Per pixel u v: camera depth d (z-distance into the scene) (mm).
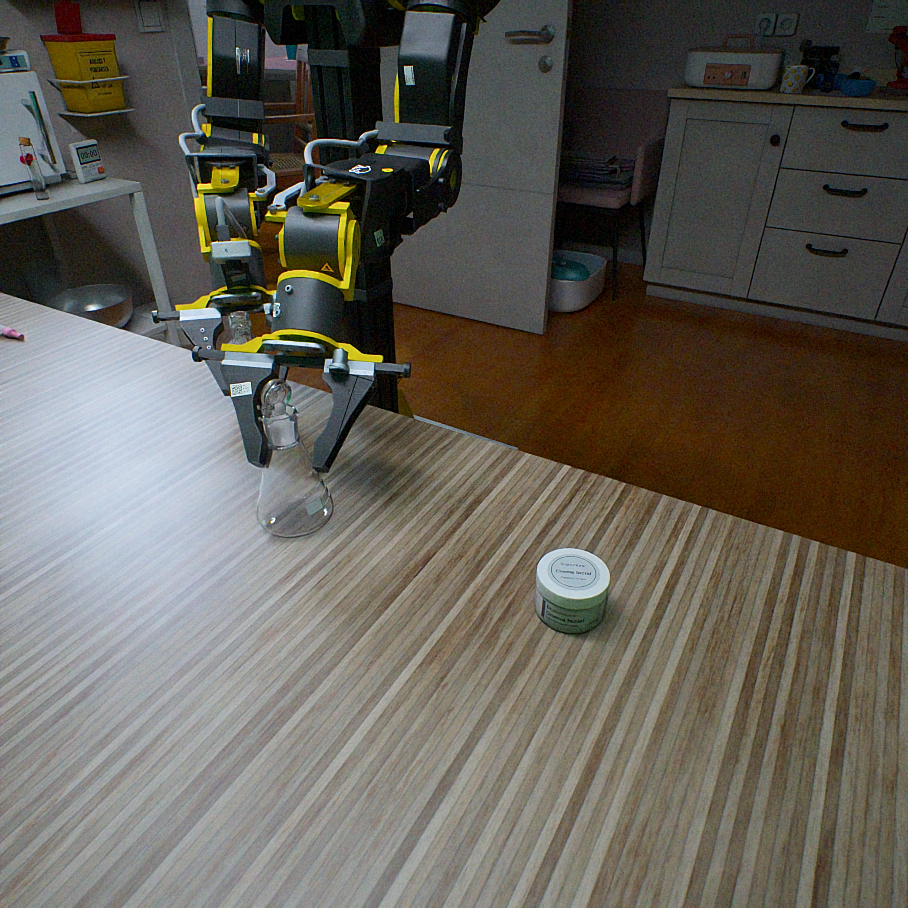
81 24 1674
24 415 722
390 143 729
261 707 424
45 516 581
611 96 3110
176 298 2022
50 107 1666
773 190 2628
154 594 504
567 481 623
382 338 1007
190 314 704
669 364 2532
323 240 554
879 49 2621
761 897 334
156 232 2016
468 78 2385
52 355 845
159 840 357
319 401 748
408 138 717
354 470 638
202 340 699
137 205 1489
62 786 381
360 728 411
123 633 473
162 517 580
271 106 3468
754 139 2577
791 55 2765
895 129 2347
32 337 890
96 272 1888
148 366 819
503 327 2820
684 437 2109
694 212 2809
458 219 2675
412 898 333
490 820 365
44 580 517
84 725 413
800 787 380
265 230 4015
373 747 401
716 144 2649
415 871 344
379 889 337
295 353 566
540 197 2464
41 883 339
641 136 3110
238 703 426
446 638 469
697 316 2918
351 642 467
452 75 699
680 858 349
